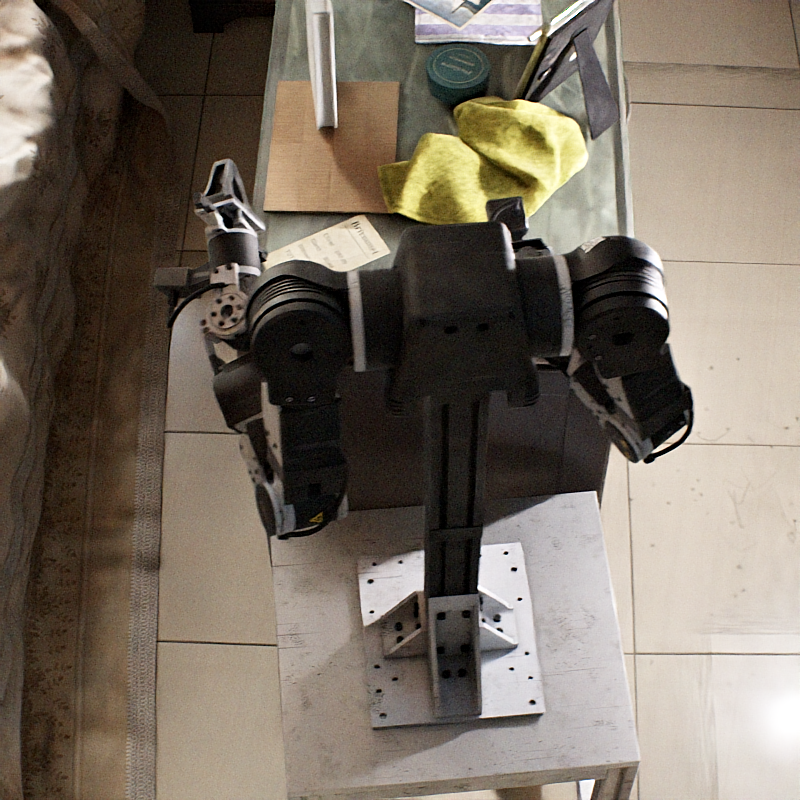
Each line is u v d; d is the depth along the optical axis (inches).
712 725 106.97
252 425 71.83
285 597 91.47
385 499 98.58
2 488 102.46
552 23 86.28
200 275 76.04
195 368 122.56
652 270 66.77
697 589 112.37
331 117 92.27
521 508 94.36
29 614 110.79
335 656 89.53
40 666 109.35
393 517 94.13
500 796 104.59
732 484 116.79
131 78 121.06
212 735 107.00
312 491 71.34
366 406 90.94
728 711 107.48
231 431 119.58
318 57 88.95
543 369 86.53
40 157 108.88
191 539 114.86
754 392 120.96
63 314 116.75
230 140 134.60
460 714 86.96
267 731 107.14
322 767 86.06
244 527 115.35
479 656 85.46
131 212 129.28
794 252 127.97
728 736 106.52
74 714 107.58
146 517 115.59
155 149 130.30
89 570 113.45
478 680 86.04
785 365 122.22
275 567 92.48
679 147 133.84
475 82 93.48
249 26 141.77
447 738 86.90
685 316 124.70
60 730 107.00
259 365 65.86
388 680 88.31
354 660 89.39
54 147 110.76
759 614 111.27
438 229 66.05
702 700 107.95
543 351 66.67
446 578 82.40
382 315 65.40
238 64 139.28
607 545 114.35
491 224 66.17
